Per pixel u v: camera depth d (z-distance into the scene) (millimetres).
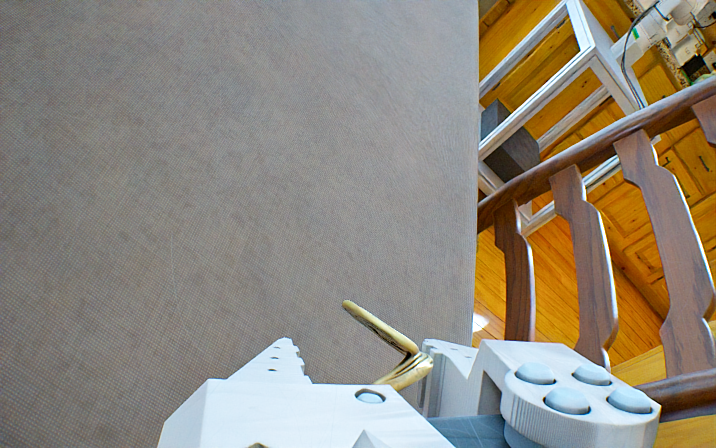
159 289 219
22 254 183
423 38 530
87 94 237
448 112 478
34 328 175
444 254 365
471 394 86
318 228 302
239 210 270
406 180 384
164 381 201
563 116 2169
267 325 248
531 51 2022
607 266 602
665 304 2815
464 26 621
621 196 2371
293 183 305
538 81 2085
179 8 310
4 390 158
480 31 2611
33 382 166
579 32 1493
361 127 378
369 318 112
